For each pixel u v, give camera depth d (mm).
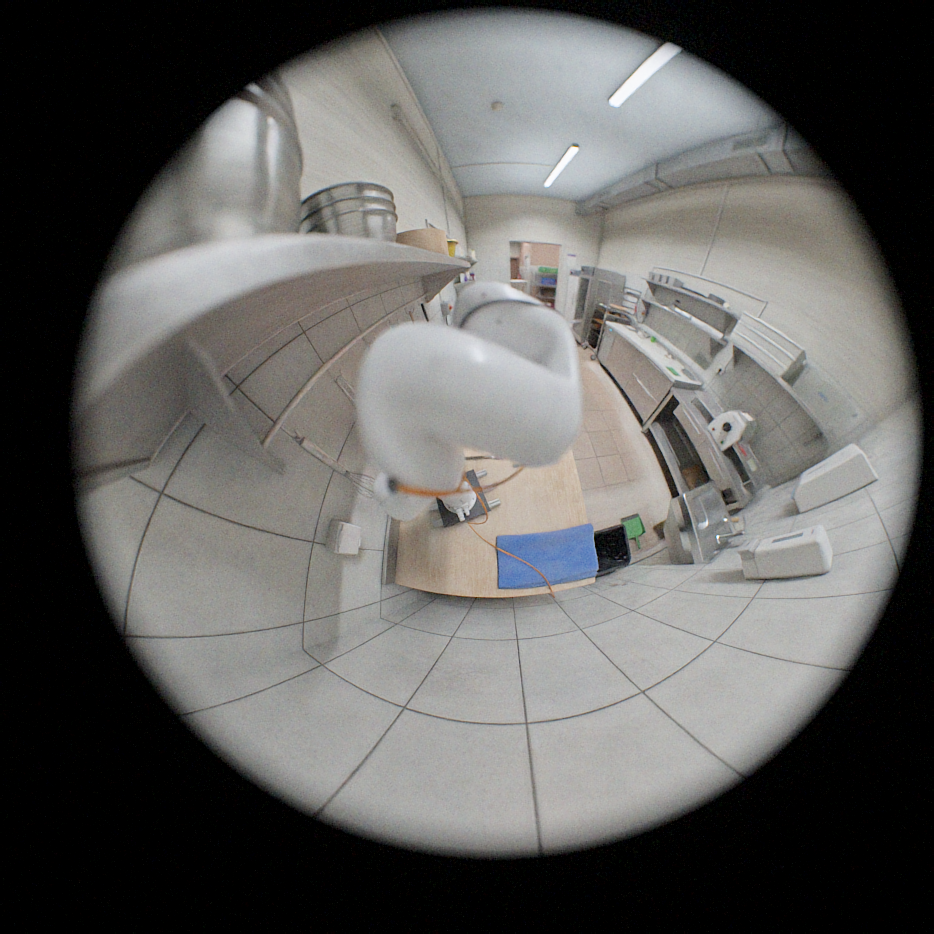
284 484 166
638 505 1208
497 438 110
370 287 359
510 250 4684
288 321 131
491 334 155
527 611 453
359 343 397
